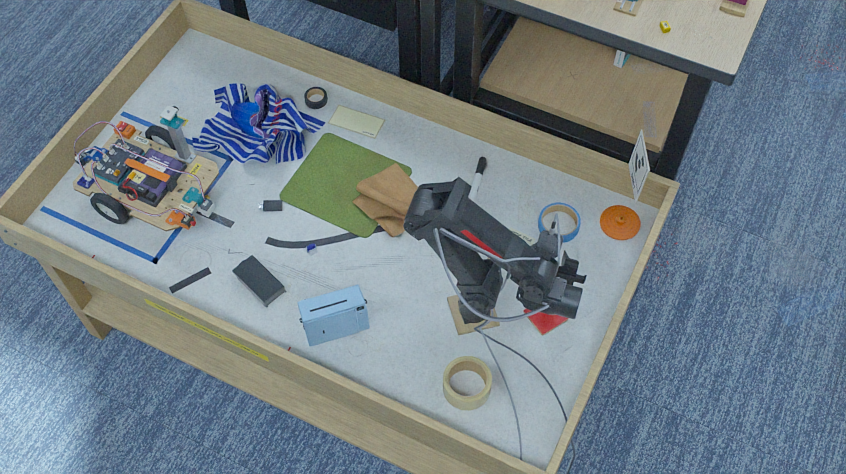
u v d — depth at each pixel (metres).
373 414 1.862
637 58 2.390
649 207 2.129
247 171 2.194
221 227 2.114
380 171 2.185
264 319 1.992
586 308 1.997
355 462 2.357
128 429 2.409
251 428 2.407
